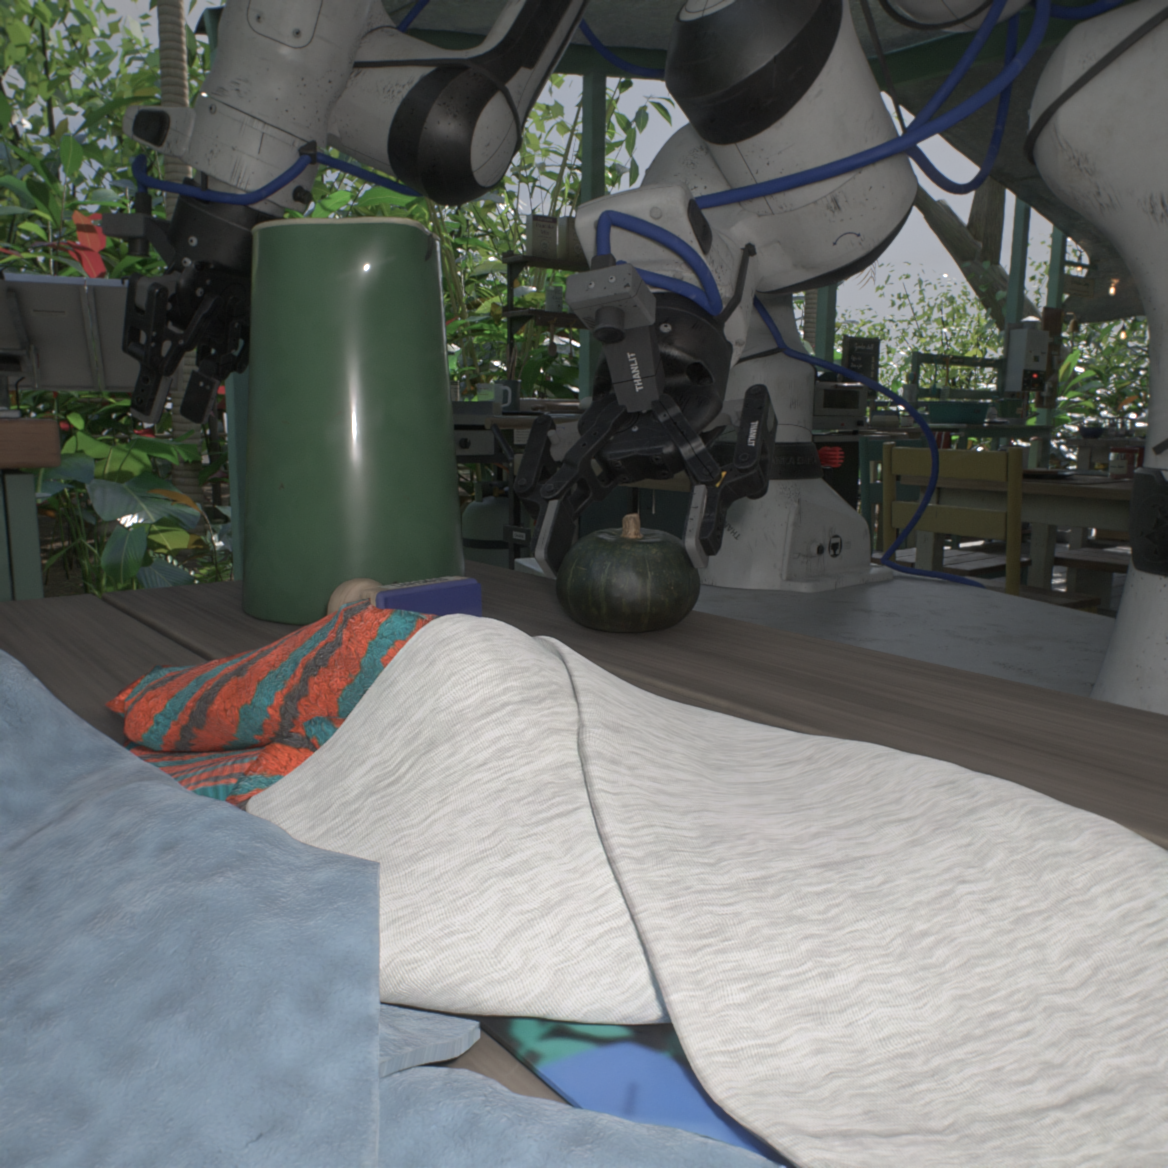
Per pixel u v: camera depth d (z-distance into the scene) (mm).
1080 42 535
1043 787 307
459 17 4085
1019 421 6976
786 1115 148
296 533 516
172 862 187
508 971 177
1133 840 201
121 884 185
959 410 6598
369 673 252
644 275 568
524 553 4522
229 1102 142
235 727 273
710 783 230
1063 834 202
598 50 906
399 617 246
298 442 511
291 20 659
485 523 4426
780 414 980
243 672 274
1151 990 177
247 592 543
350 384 507
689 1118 158
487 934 180
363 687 255
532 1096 166
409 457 524
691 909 182
